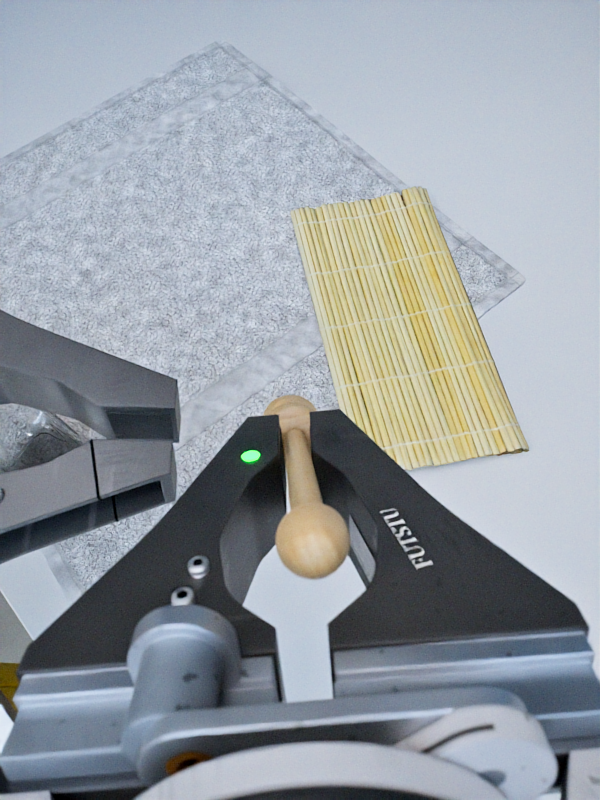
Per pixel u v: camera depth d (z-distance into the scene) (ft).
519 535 1.186
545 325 1.406
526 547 1.174
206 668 0.264
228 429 1.338
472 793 0.209
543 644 0.295
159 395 0.505
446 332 1.385
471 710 0.222
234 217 1.638
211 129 1.817
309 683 1.097
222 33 2.066
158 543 0.381
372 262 1.500
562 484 1.226
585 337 1.381
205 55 1.994
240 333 1.457
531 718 0.225
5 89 2.029
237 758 0.206
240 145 1.772
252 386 1.384
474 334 1.374
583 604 1.117
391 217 1.558
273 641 0.306
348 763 0.200
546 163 1.646
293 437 0.520
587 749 0.269
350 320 1.421
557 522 1.191
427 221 1.528
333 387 1.364
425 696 0.231
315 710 0.230
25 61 2.095
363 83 1.874
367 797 0.191
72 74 2.034
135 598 0.339
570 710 0.270
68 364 0.506
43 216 1.707
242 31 2.061
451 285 1.439
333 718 0.226
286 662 1.117
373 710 0.228
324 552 0.292
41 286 1.585
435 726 0.225
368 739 0.231
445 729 0.221
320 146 1.739
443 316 1.404
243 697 0.288
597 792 0.253
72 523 0.518
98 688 0.291
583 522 1.187
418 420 1.285
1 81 2.052
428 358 1.361
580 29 1.902
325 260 1.505
